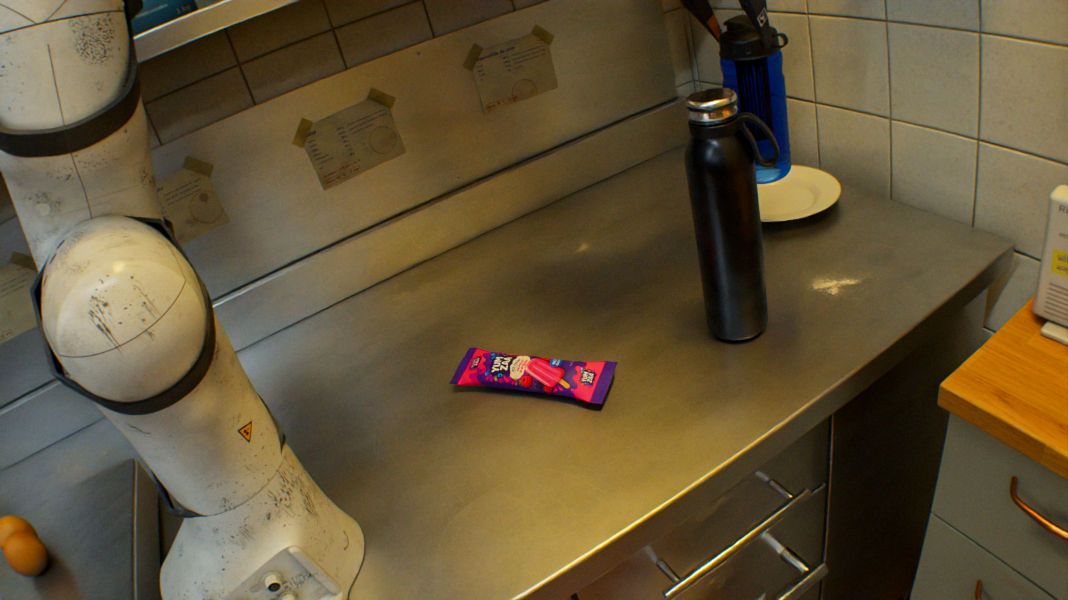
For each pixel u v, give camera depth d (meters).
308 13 0.924
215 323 0.459
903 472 0.907
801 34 1.000
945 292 0.732
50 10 0.337
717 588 0.756
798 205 0.984
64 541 0.634
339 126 1.004
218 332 0.464
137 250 0.379
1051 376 0.576
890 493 0.911
